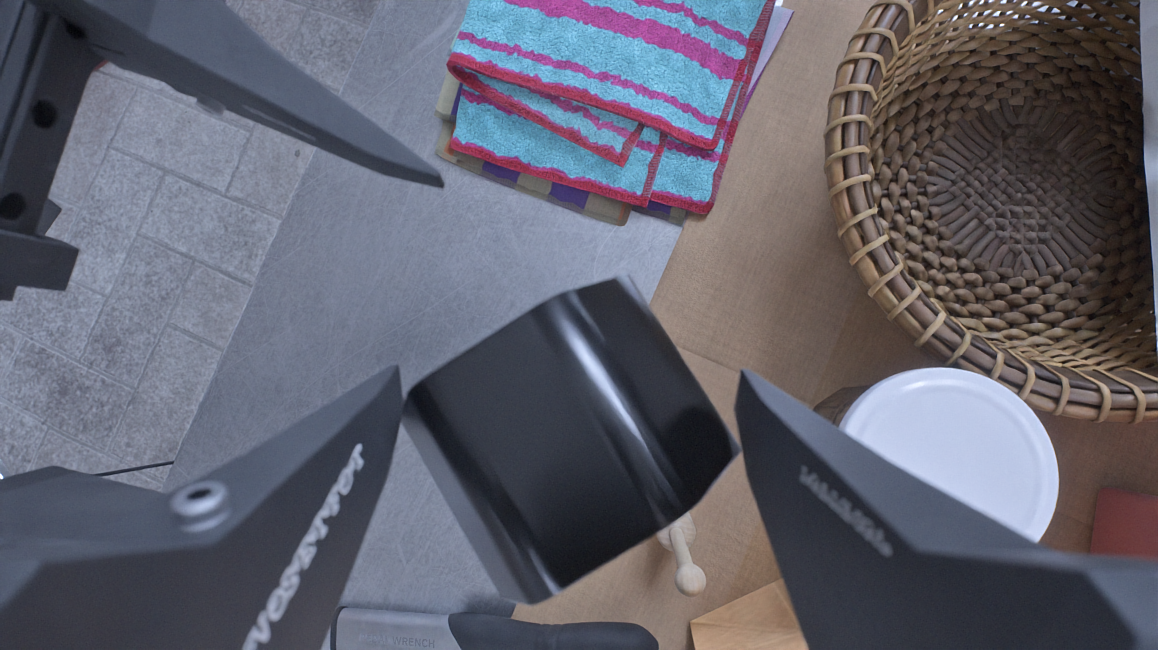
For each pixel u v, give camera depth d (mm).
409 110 392
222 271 1063
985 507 244
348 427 100
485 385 108
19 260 122
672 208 363
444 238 382
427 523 367
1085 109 331
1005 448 245
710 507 345
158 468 1045
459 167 384
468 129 372
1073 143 331
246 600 78
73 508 127
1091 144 330
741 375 124
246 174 1074
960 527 76
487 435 107
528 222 376
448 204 383
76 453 1063
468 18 355
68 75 127
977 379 249
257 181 1070
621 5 351
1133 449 325
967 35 335
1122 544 300
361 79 397
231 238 1066
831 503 89
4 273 119
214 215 1074
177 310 1066
